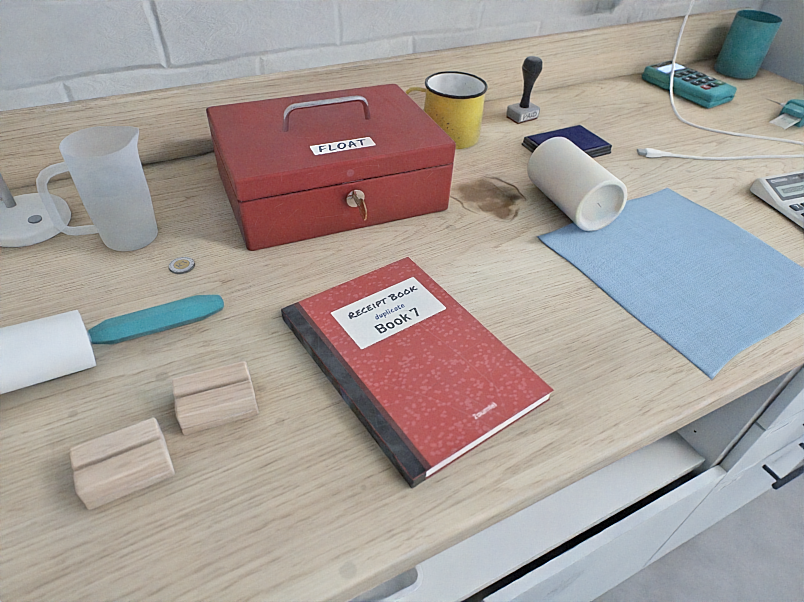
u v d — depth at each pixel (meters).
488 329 0.539
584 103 0.936
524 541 0.795
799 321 0.569
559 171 0.654
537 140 0.798
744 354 0.531
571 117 0.894
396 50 0.808
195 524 0.388
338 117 0.655
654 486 0.867
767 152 0.837
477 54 0.855
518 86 0.933
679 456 0.909
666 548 1.154
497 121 0.870
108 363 0.487
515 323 0.547
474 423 0.443
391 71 0.806
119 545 0.375
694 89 0.945
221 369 0.455
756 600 1.229
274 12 0.698
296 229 0.611
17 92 0.626
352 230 0.645
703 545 1.314
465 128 0.775
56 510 0.390
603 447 0.449
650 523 0.865
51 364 0.442
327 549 0.380
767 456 0.992
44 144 0.657
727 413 0.842
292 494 0.407
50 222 0.605
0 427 0.436
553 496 0.847
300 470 0.421
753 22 0.985
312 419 0.455
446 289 0.579
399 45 0.805
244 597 0.355
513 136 0.836
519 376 0.480
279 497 0.405
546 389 0.471
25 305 0.533
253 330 0.524
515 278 0.597
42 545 0.373
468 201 0.700
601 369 0.509
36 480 0.406
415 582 0.700
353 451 0.435
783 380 0.747
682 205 0.716
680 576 1.259
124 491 0.396
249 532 0.385
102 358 0.491
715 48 1.104
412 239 0.638
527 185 0.736
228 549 0.376
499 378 0.478
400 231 0.648
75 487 0.377
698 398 0.490
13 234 0.587
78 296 0.545
